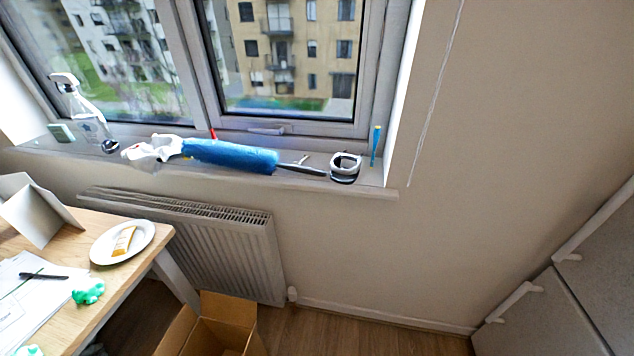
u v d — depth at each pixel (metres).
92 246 0.627
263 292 1.034
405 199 0.675
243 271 0.950
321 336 1.101
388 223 0.747
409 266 0.863
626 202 0.497
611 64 0.398
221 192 0.816
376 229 0.775
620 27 0.366
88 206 0.884
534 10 0.378
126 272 0.582
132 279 0.582
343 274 0.983
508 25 0.397
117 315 1.172
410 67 0.473
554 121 0.474
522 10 0.382
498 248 0.721
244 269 0.937
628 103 0.427
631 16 0.355
